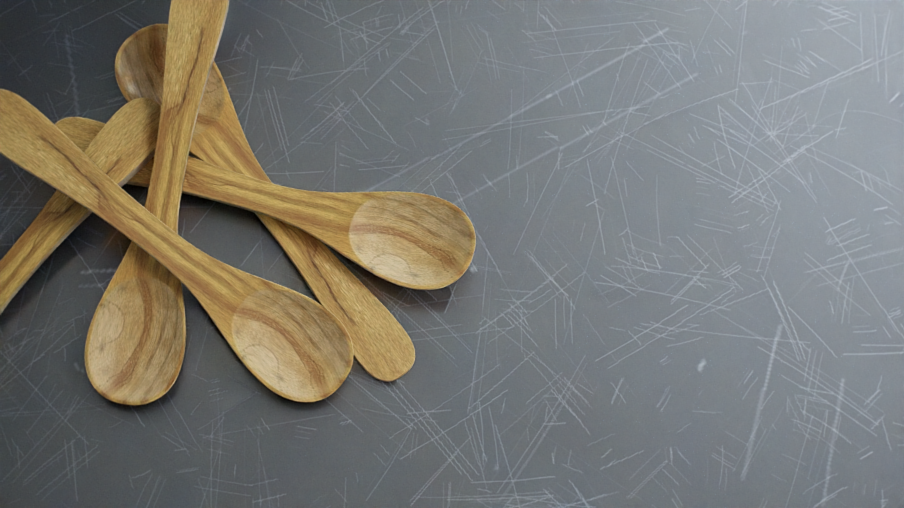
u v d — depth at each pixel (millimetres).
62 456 841
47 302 858
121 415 846
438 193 875
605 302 864
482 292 864
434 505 839
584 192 876
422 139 881
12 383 849
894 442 850
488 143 881
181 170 850
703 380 856
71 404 847
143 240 840
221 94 876
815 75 893
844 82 893
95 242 866
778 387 856
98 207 837
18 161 835
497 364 855
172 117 851
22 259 847
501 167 879
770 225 874
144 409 847
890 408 854
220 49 890
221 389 850
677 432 850
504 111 885
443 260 852
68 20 892
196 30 855
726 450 848
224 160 868
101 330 846
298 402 849
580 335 860
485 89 888
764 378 857
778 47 896
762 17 900
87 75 885
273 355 848
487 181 877
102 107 882
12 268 847
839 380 857
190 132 851
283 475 841
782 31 898
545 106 887
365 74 889
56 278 861
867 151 884
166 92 852
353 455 844
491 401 851
